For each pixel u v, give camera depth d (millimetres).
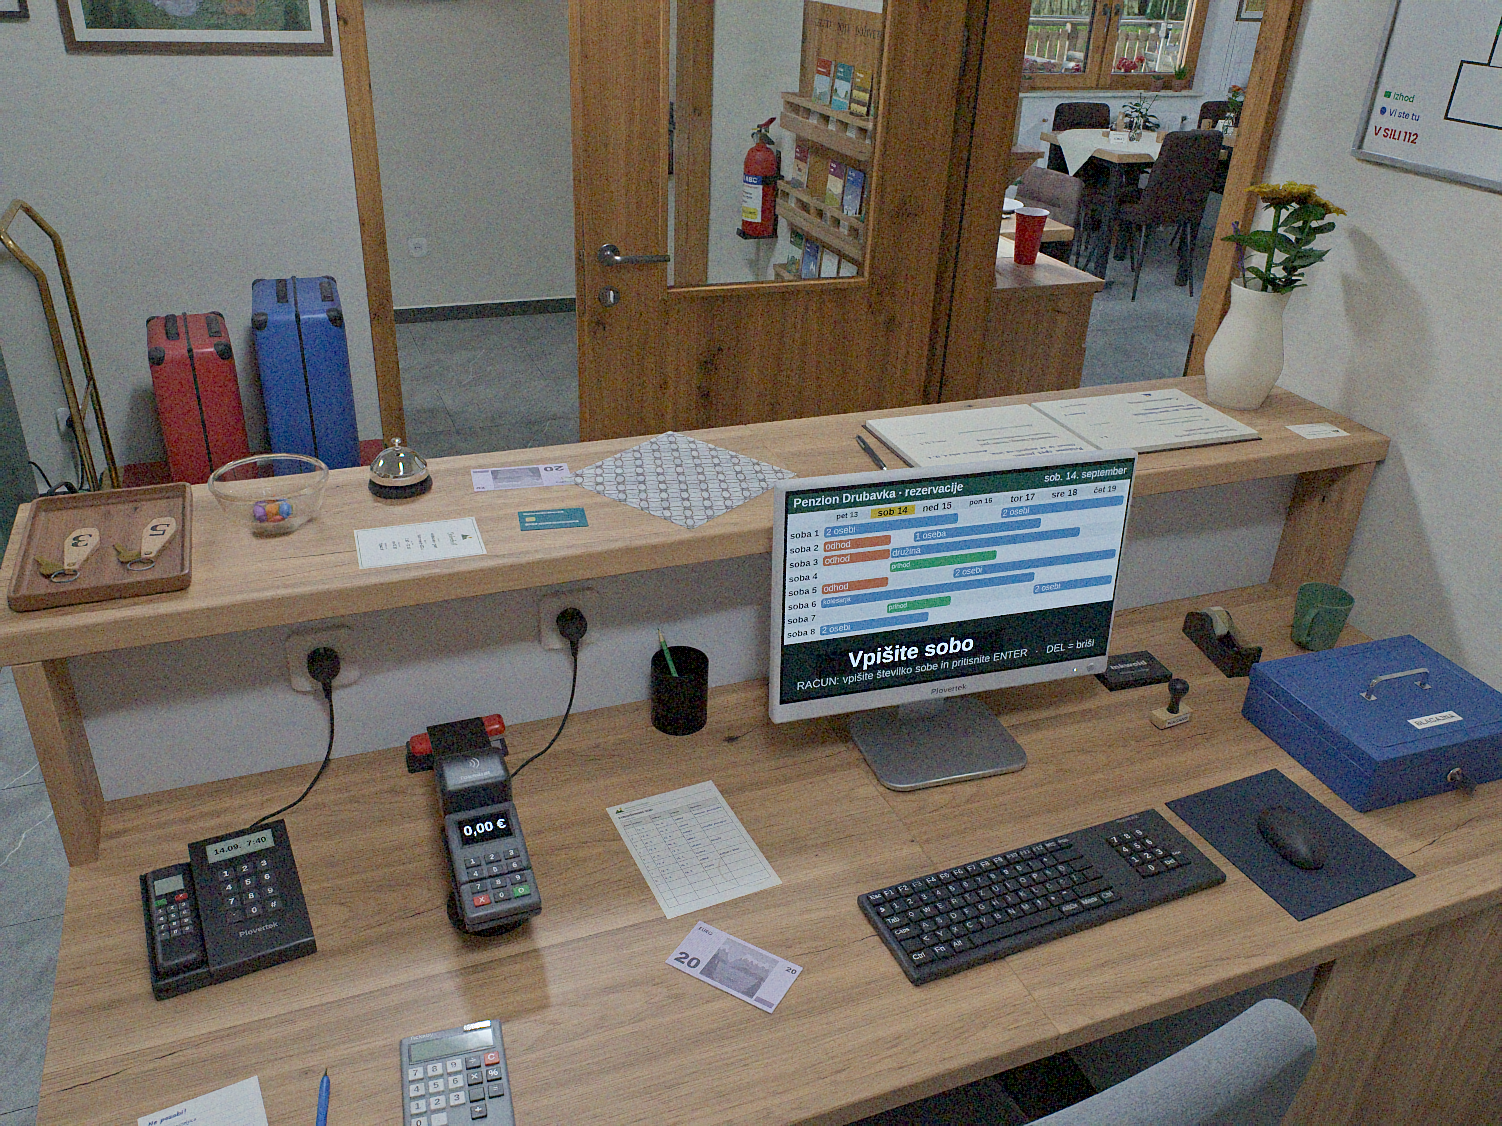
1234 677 1882
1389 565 1992
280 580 1383
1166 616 2041
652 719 1699
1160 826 1534
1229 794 1619
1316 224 2032
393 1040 1215
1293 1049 942
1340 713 1648
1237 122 7470
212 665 1486
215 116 3477
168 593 1346
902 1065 1215
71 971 1274
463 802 1350
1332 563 2027
